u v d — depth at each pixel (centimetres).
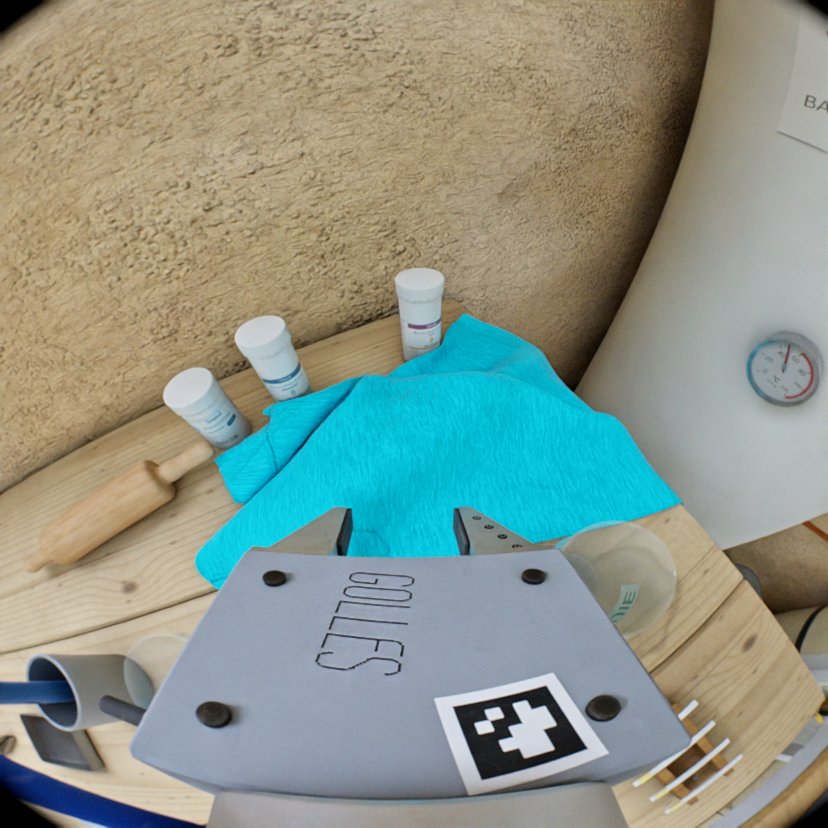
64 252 15.4
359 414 24.3
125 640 15.7
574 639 5.7
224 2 5.7
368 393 25.5
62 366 21.6
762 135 12.5
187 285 23.7
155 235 18.8
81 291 18.2
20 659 11.0
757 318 22.1
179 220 18.9
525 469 25.1
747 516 33.6
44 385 21.5
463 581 8.0
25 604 15.0
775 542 73.1
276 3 7.4
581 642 5.5
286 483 21.6
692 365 31.5
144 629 16.6
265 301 28.7
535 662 5.1
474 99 20.9
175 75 9.8
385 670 5.0
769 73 7.2
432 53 15.3
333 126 18.8
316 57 12.8
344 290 32.4
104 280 18.9
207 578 19.3
